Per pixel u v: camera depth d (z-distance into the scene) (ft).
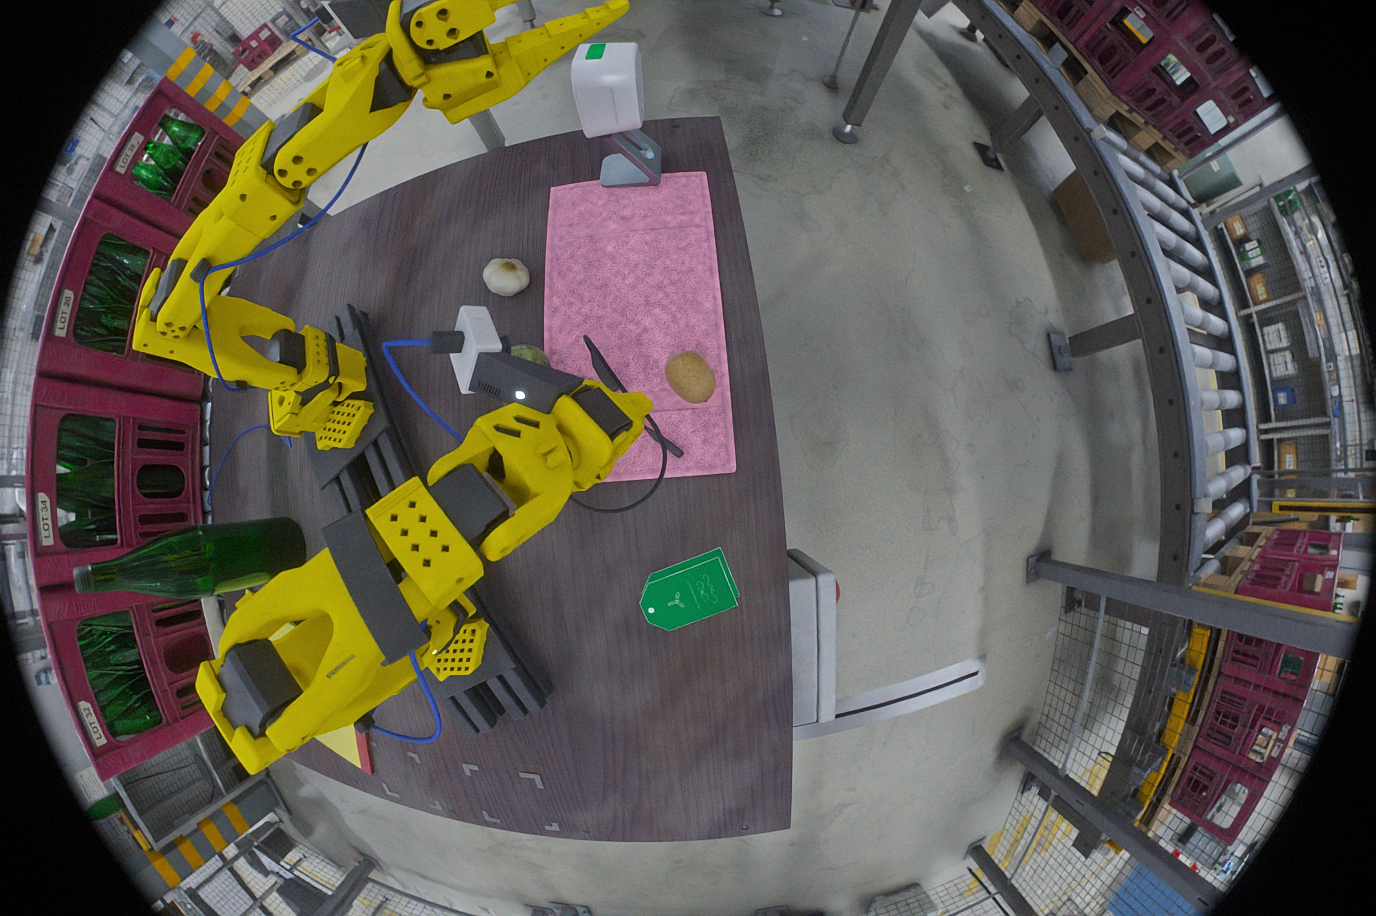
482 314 0.593
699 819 1.138
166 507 0.907
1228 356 1.710
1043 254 3.395
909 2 1.452
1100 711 3.143
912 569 3.264
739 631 1.170
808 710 1.256
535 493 0.584
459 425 1.196
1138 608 2.165
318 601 0.349
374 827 3.113
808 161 3.424
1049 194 3.440
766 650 1.167
